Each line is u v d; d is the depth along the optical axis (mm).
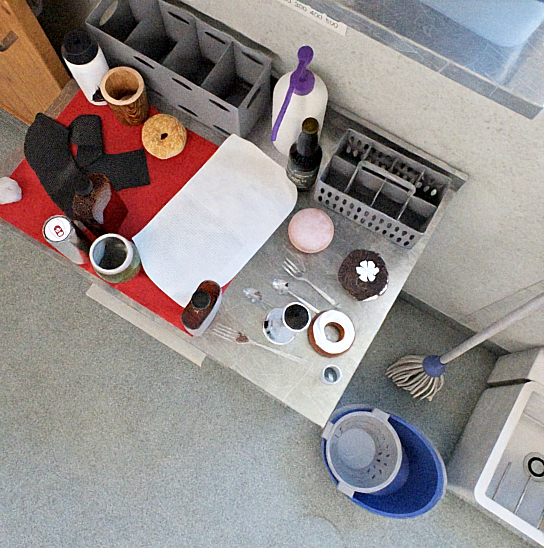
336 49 1014
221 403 1939
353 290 1100
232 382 1957
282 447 1903
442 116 1012
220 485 1872
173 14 1222
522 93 561
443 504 1859
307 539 1831
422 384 1791
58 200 1164
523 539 1824
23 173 1186
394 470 1616
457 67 572
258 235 1151
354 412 1652
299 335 1099
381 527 1841
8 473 1882
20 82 1582
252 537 1832
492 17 584
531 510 1829
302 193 1177
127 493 1866
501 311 1633
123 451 1899
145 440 1908
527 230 1184
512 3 588
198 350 1187
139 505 1856
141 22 1117
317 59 1071
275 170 1188
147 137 1171
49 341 1994
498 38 577
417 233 1050
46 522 1844
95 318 2015
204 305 899
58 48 1782
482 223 1260
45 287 2044
